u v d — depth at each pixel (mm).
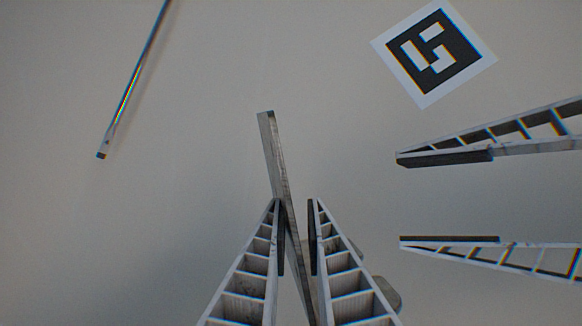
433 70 321
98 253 334
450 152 143
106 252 333
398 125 316
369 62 331
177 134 345
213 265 317
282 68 342
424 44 326
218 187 329
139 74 348
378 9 339
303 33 345
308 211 150
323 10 347
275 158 136
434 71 320
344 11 344
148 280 323
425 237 144
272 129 130
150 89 358
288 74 340
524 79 308
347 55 335
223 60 352
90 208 343
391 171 310
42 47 386
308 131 327
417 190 304
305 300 137
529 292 278
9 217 354
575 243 118
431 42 326
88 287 329
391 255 298
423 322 285
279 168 131
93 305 325
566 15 313
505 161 298
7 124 374
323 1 349
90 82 369
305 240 236
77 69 374
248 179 327
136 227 333
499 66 313
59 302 331
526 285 279
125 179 344
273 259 116
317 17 346
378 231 303
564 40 310
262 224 138
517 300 278
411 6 335
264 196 322
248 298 99
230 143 335
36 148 364
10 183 361
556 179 290
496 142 134
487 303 281
